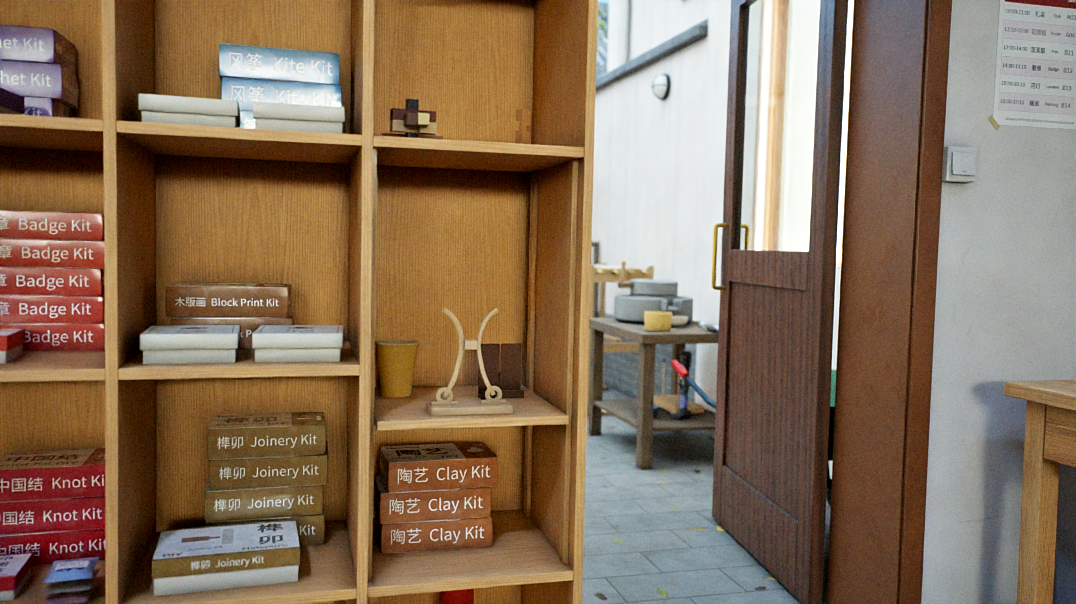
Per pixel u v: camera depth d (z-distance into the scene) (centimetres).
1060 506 241.7
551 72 179.2
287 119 148.6
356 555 153.6
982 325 231.1
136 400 155.7
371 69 146.9
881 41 236.5
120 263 141.1
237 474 168.1
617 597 267.4
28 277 156.4
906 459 226.4
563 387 166.0
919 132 222.1
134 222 152.6
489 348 177.8
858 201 245.5
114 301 138.8
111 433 139.9
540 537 180.4
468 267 192.6
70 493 160.6
